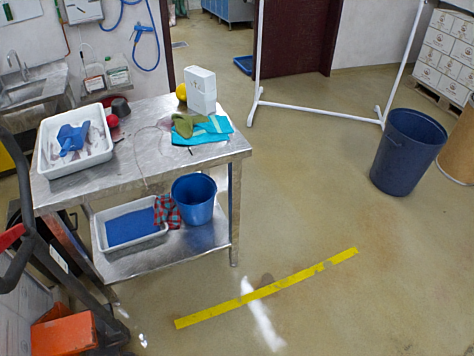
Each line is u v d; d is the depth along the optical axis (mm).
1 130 490
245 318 1358
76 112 1073
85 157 857
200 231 1442
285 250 1645
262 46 2914
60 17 1832
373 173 2009
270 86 3097
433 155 1630
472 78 2485
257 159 2216
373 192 1972
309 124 2571
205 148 965
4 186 1984
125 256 1326
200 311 1382
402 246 1640
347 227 1757
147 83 2549
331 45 3049
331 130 2512
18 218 1325
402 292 1423
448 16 2488
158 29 2253
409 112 1862
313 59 3276
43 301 1135
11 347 764
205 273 1539
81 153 944
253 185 2019
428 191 1977
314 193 1967
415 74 3165
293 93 2992
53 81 1923
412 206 1873
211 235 1426
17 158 568
